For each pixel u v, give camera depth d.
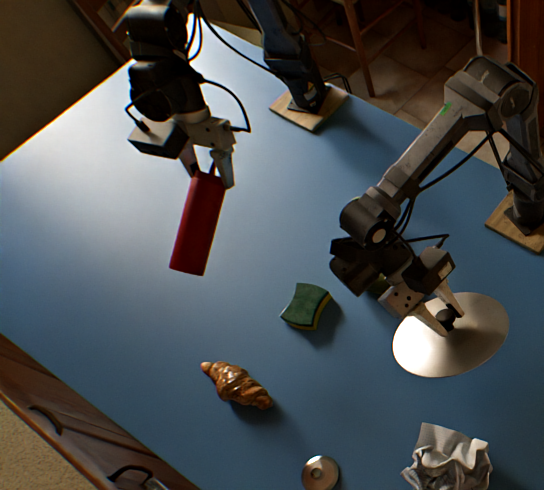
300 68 1.213
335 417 1.021
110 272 1.154
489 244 1.173
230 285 1.138
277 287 1.135
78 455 1.018
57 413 1.344
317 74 1.300
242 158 1.276
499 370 1.056
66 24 2.011
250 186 1.243
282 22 1.129
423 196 1.227
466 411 1.023
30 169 1.269
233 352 1.076
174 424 1.018
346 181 1.246
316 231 1.191
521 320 1.099
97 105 1.349
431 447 0.963
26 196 1.237
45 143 1.300
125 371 1.062
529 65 2.039
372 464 0.985
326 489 0.962
